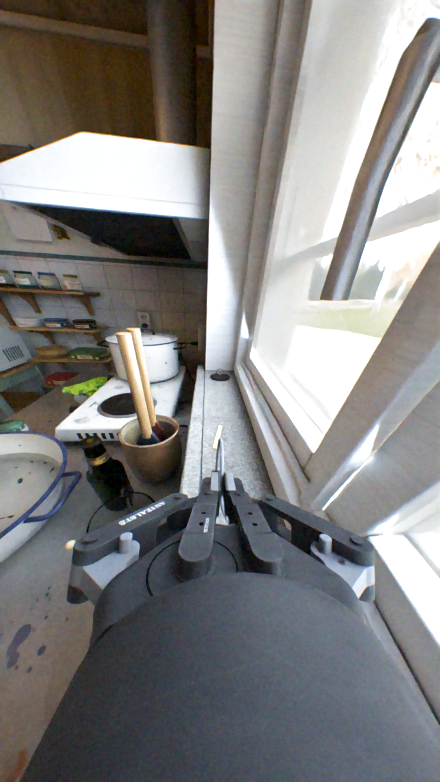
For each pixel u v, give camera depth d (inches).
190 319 55.18
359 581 3.07
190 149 16.77
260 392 18.59
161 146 16.56
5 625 10.30
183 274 48.49
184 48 20.87
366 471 6.49
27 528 12.80
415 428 5.02
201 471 12.45
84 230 26.36
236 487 5.91
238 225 18.95
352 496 7.06
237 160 16.41
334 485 7.25
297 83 12.76
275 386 16.82
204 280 49.58
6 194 17.64
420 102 2.95
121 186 17.81
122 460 20.59
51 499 14.21
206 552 2.85
